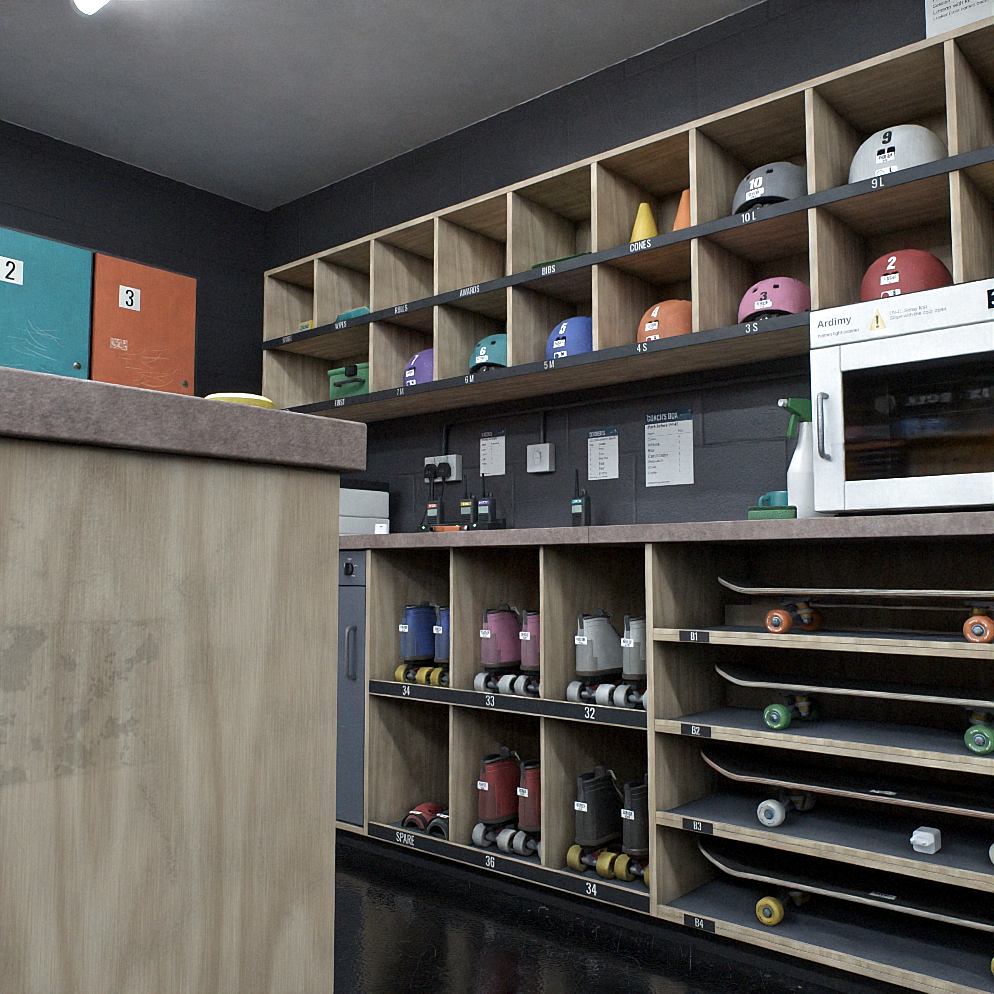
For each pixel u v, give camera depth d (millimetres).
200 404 638
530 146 2988
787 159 2396
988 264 1980
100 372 2877
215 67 2809
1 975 532
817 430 1793
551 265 2483
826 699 2098
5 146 3133
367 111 3080
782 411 2377
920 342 1711
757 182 2156
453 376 2802
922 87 2041
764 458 2402
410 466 3265
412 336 3083
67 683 569
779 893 1940
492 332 2951
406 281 3075
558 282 2586
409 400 2973
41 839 553
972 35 1843
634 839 2089
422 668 2590
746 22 2510
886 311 1756
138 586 607
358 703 2630
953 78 1847
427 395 2888
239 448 660
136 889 596
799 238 2243
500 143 3075
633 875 2147
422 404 3045
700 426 2528
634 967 1868
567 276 2533
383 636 2653
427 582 2799
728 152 2357
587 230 2804
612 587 2467
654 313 2341
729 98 2530
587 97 2849
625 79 2760
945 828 1883
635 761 2508
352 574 2679
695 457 2533
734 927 1856
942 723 1937
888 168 1954
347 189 3586
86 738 576
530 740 2647
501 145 3071
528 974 1836
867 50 2289
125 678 597
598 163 2421
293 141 3295
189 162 3465
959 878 1595
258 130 3212
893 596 1776
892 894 1803
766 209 2087
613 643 2265
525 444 2928
